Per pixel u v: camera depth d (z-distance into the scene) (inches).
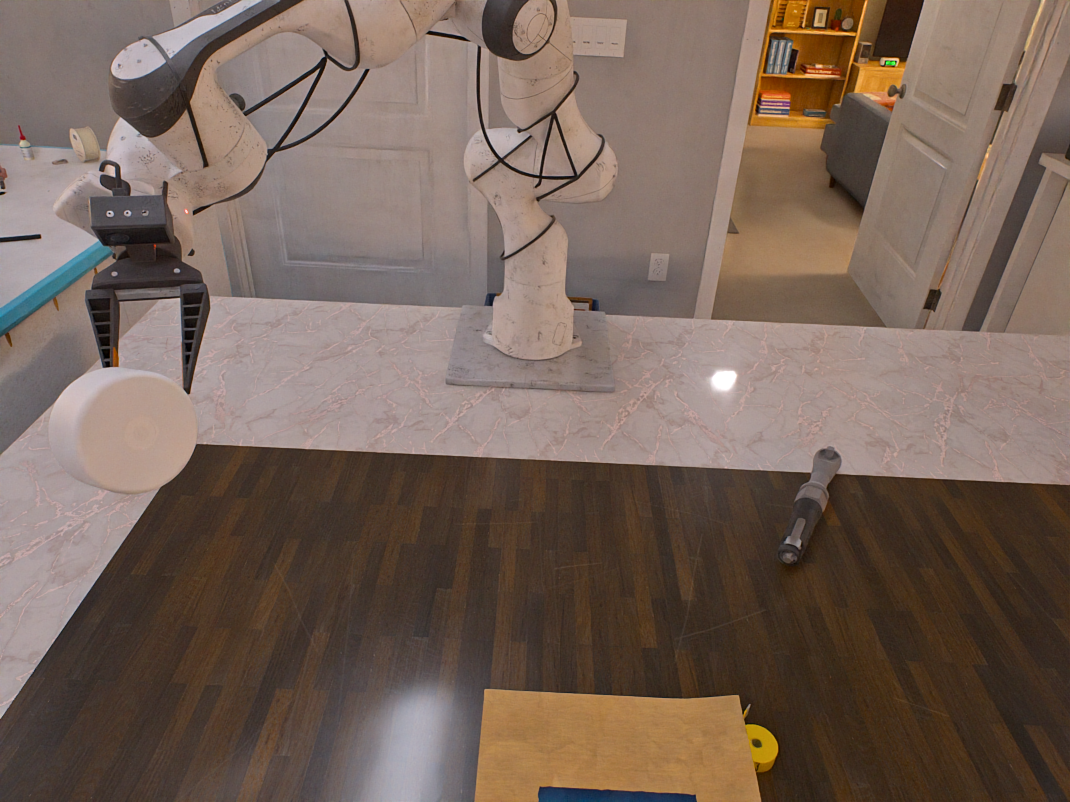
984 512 42.88
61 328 62.31
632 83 102.71
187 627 33.96
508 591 36.47
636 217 112.62
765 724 30.98
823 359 57.51
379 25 33.46
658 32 99.25
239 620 34.39
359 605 35.39
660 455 46.40
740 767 28.80
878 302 141.08
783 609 36.21
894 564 39.08
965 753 30.28
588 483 43.65
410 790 28.09
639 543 39.63
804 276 156.20
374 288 124.05
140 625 33.96
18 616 34.28
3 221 68.86
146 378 27.67
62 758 28.65
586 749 29.69
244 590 35.89
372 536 39.29
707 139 106.20
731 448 47.31
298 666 32.44
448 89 107.04
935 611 36.50
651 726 30.64
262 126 110.92
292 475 43.22
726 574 38.00
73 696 30.86
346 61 34.61
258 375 52.40
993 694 32.67
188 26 30.68
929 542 40.59
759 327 61.65
